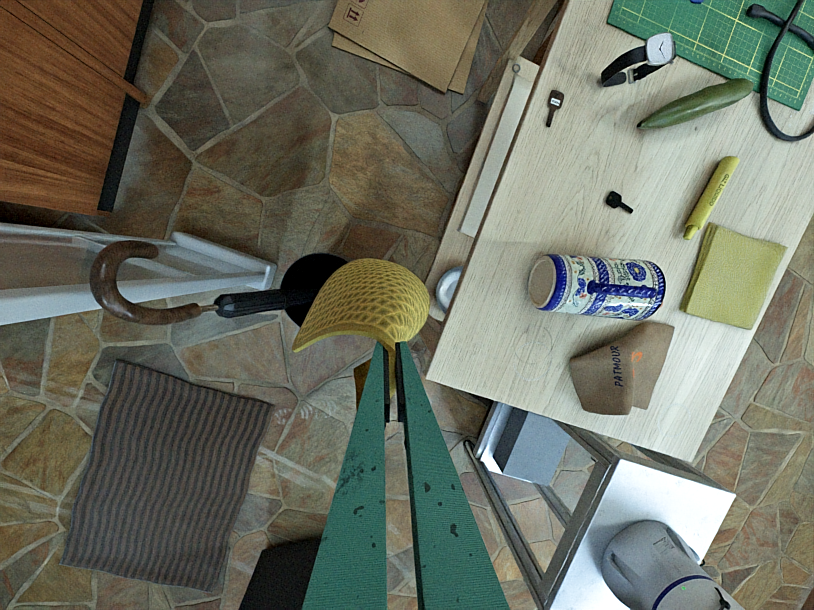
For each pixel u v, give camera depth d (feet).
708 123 1.592
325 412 4.259
